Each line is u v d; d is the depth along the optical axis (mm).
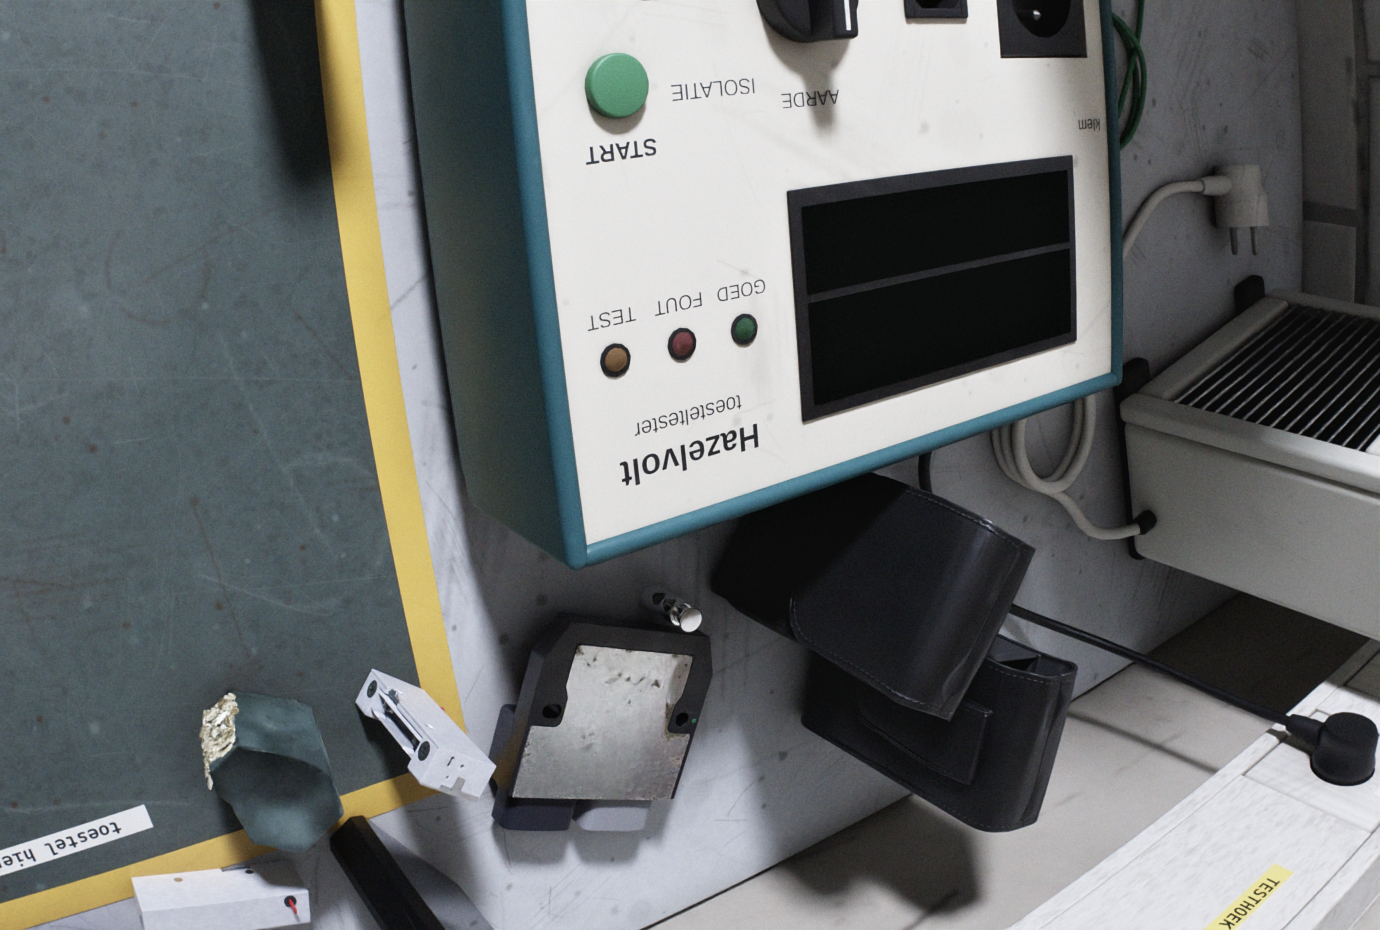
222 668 405
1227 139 689
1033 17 429
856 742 535
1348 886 440
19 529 351
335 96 382
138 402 368
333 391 409
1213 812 513
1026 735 461
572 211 336
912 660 417
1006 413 459
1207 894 458
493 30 315
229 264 376
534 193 325
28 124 322
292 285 391
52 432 351
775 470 401
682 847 556
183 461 382
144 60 340
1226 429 590
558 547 364
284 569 412
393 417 424
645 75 334
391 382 420
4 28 308
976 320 438
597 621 469
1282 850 475
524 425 362
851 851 610
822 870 597
